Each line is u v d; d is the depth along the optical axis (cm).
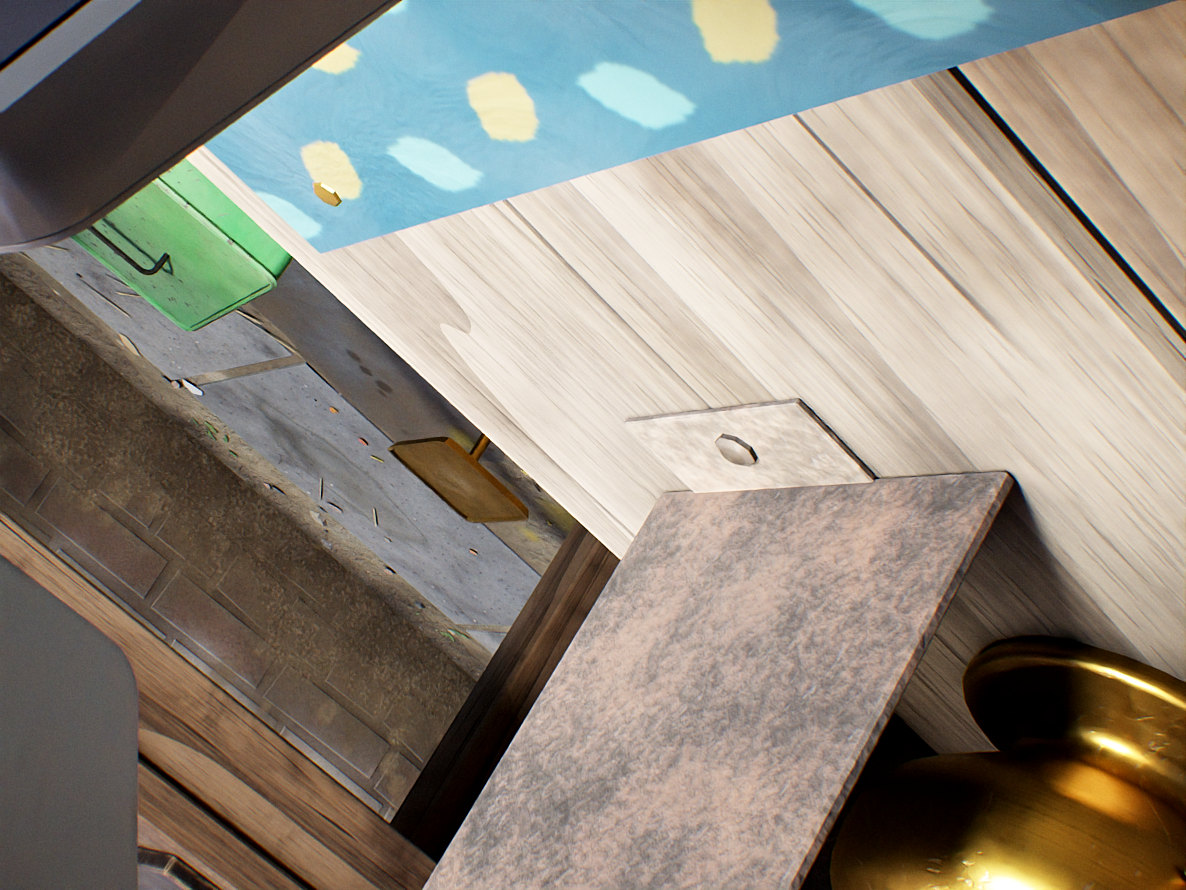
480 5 30.4
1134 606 34.4
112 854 8.8
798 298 32.3
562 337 37.8
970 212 28.1
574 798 35.8
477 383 41.5
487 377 41.0
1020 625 37.2
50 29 12.5
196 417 328.8
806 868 30.4
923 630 31.9
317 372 285.5
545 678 216.9
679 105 29.7
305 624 343.9
